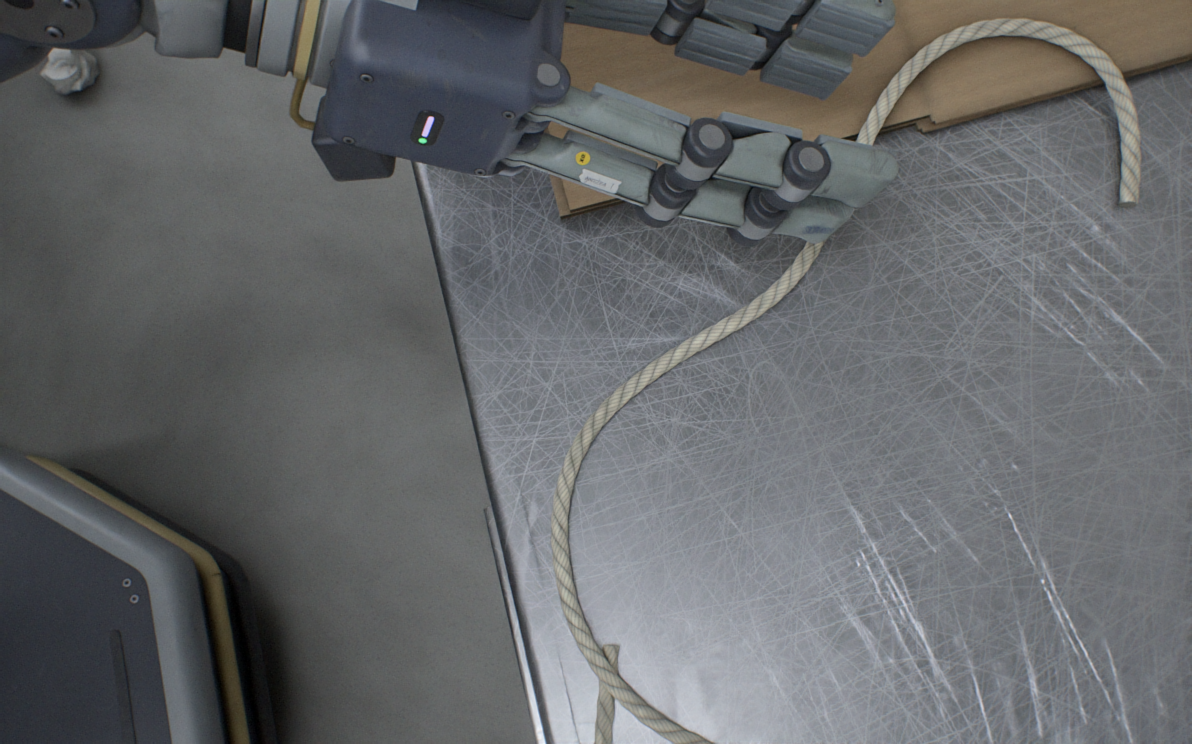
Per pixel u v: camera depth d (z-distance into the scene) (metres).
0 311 1.421
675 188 0.405
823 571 0.466
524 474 0.482
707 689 0.458
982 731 0.450
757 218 0.415
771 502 0.474
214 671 1.131
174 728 1.046
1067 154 0.501
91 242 1.436
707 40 0.440
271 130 1.459
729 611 0.465
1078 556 0.463
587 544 0.474
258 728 1.197
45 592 1.079
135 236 1.435
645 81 0.511
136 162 1.458
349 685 1.298
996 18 0.508
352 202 1.432
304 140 1.454
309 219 1.429
